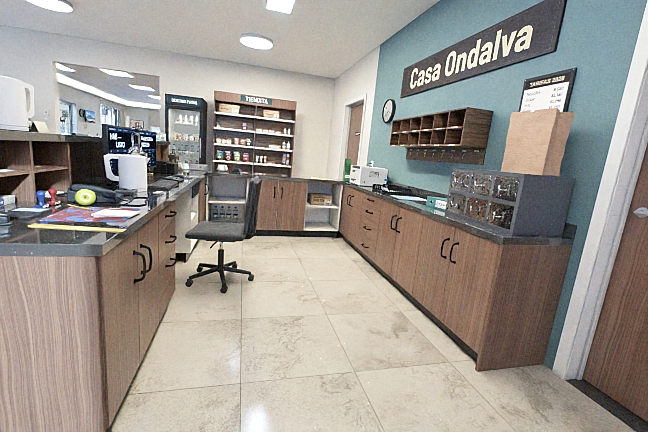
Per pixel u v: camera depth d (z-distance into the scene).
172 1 3.655
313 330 2.031
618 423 1.487
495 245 1.677
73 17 4.465
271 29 4.229
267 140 6.488
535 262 1.710
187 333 1.876
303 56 5.289
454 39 2.836
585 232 1.696
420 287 2.348
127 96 12.807
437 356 1.877
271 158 6.583
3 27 5.105
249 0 3.453
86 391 1.050
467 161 2.594
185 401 1.384
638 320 1.547
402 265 2.618
